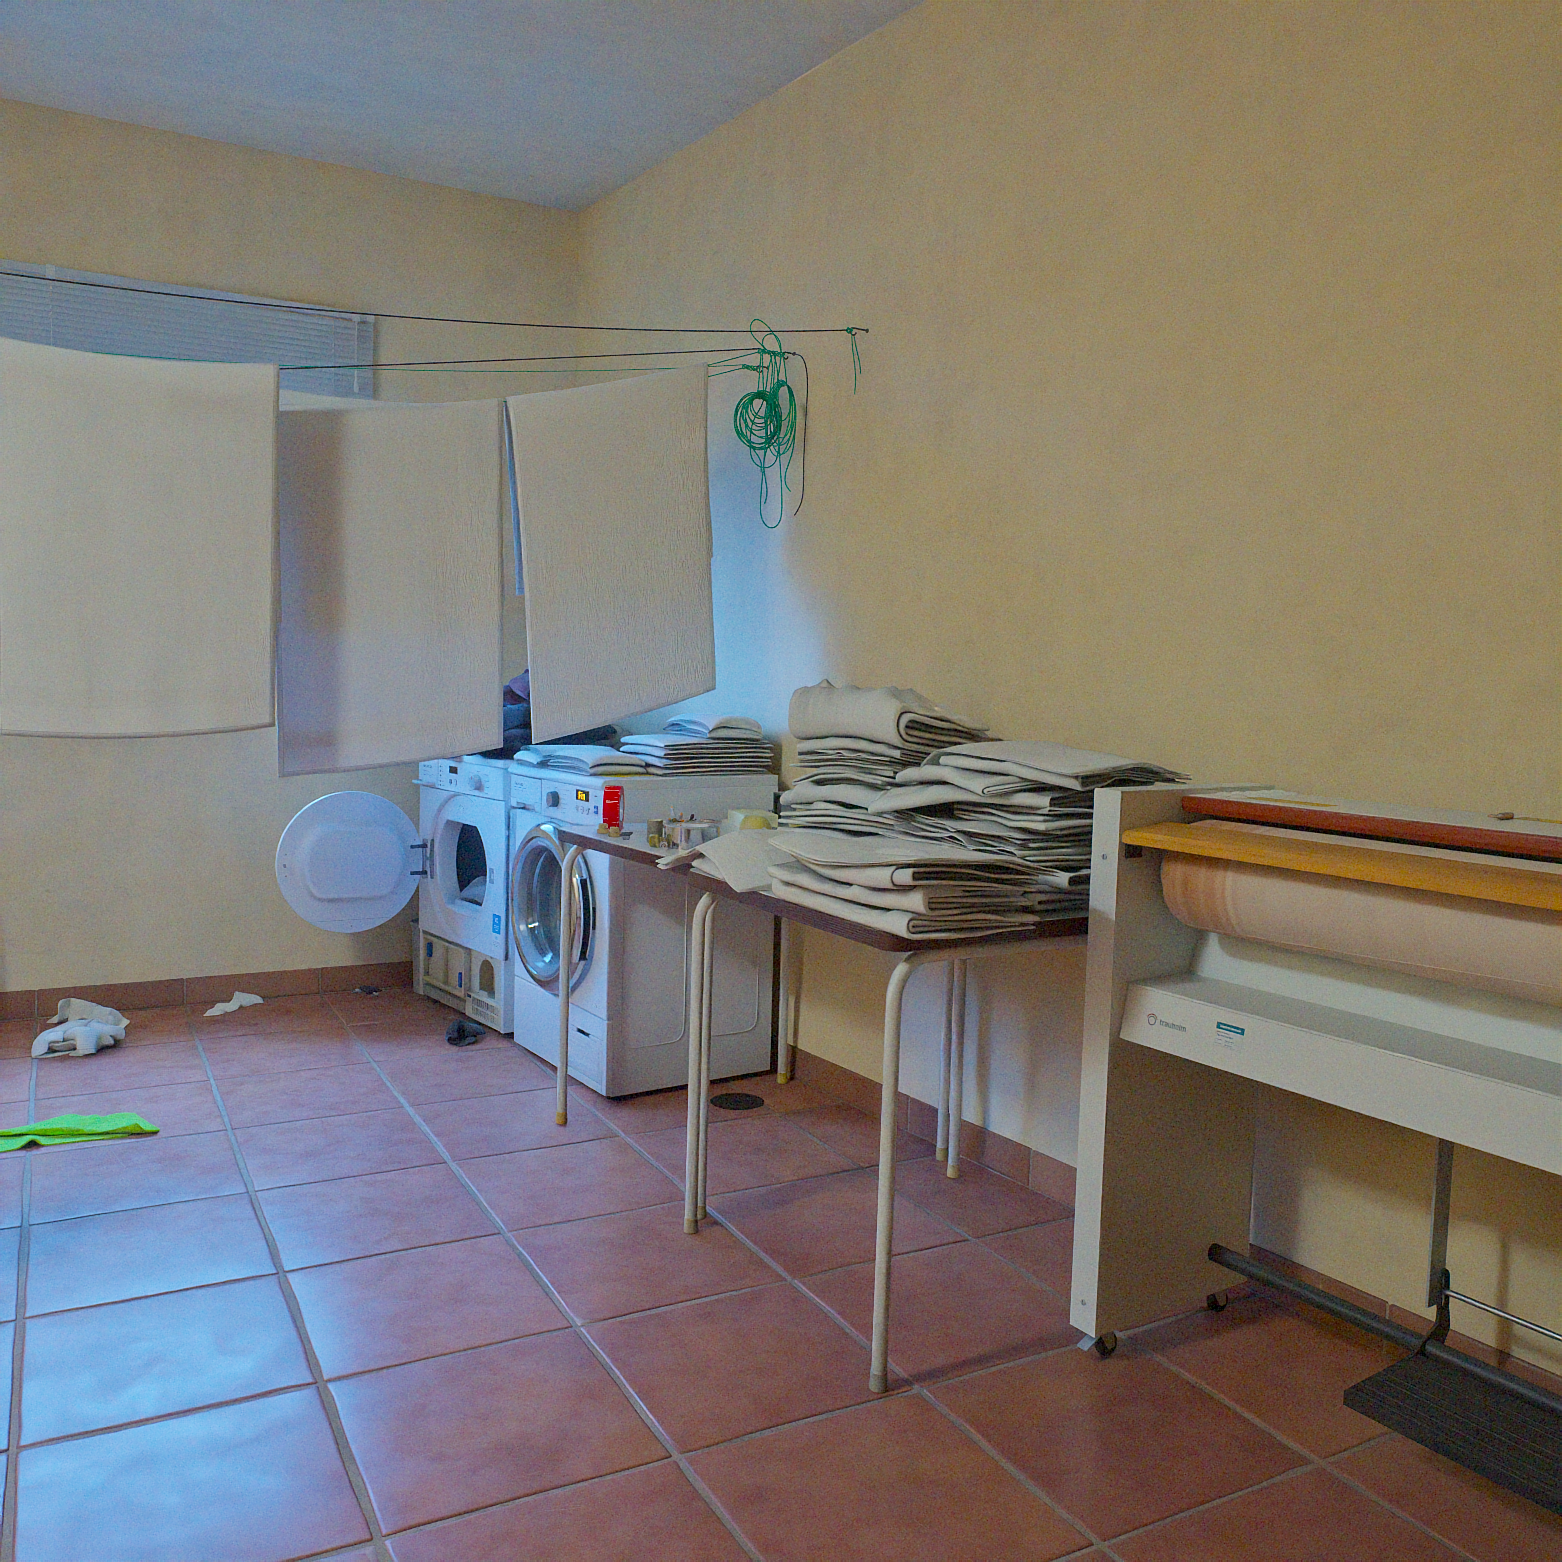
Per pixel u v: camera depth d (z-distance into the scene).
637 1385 2.107
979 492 3.067
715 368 4.004
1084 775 2.234
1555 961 1.631
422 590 3.263
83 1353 2.157
